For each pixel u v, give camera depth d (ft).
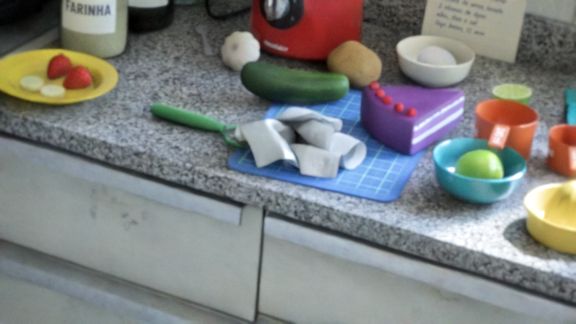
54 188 6.795
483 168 6.170
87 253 6.853
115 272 6.824
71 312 7.026
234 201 6.319
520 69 7.522
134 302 6.697
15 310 7.172
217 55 7.373
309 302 6.429
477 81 7.347
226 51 7.190
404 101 6.638
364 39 7.705
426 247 5.986
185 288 6.686
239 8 7.945
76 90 6.851
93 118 6.648
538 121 6.994
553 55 7.528
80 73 6.817
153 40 7.474
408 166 6.459
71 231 6.846
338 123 6.540
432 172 6.450
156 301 6.714
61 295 7.013
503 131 6.437
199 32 7.595
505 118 6.746
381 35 7.772
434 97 6.704
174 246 6.627
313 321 6.456
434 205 6.189
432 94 6.731
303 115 6.331
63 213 6.827
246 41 7.159
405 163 6.481
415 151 6.548
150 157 6.400
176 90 6.977
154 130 6.592
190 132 6.603
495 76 7.419
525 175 6.495
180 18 7.757
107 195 6.681
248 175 6.290
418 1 7.731
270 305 6.522
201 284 6.640
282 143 6.270
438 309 6.167
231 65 7.179
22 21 7.813
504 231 6.042
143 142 6.481
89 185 6.704
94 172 6.519
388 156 6.528
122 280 6.833
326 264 6.320
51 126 6.566
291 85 6.829
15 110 6.657
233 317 6.638
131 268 6.776
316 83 6.857
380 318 6.304
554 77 7.467
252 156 6.424
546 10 7.528
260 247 6.440
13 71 6.908
